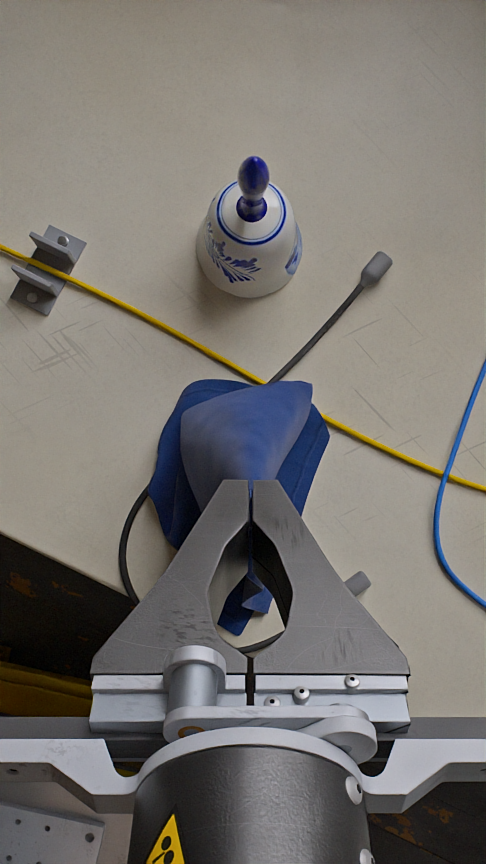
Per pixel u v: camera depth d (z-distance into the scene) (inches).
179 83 21.00
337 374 20.28
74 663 47.37
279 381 18.43
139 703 7.38
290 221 18.35
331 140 20.99
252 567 9.91
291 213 18.41
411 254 20.72
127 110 20.86
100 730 7.32
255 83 21.08
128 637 7.88
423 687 19.48
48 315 20.16
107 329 20.18
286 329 20.36
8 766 7.13
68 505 19.65
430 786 7.23
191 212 20.62
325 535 19.81
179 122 20.88
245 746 6.31
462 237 20.83
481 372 20.30
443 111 21.20
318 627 8.03
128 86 20.94
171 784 6.26
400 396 20.28
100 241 20.43
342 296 20.52
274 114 21.01
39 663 47.29
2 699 41.34
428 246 20.76
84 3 21.15
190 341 20.07
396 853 46.86
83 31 21.06
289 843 5.71
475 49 21.44
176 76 21.02
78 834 28.36
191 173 20.73
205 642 7.85
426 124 21.14
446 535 19.93
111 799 6.91
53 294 20.00
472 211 20.92
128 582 19.29
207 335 20.27
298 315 20.42
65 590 47.82
